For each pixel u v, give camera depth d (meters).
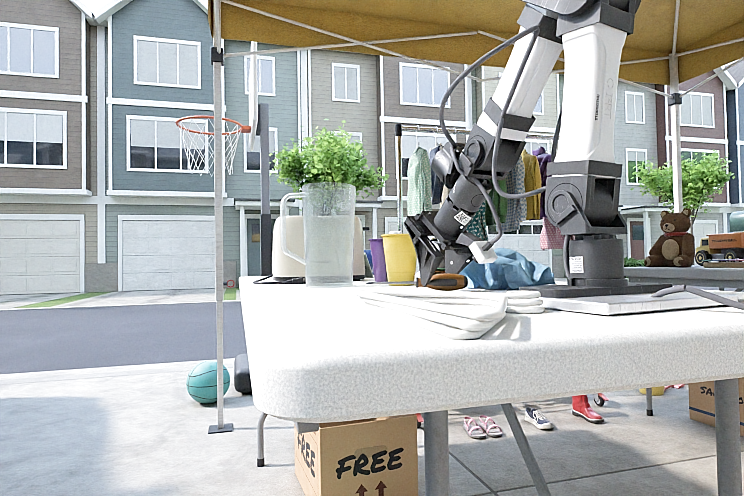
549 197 0.636
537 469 0.651
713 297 0.494
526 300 0.514
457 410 2.550
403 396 0.318
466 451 2.005
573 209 0.590
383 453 1.509
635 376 0.370
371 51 2.622
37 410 2.677
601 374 0.361
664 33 2.994
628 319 0.452
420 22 2.705
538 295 0.520
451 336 0.355
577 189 0.599
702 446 2.015
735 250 2.362
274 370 0.309
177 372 3.554
